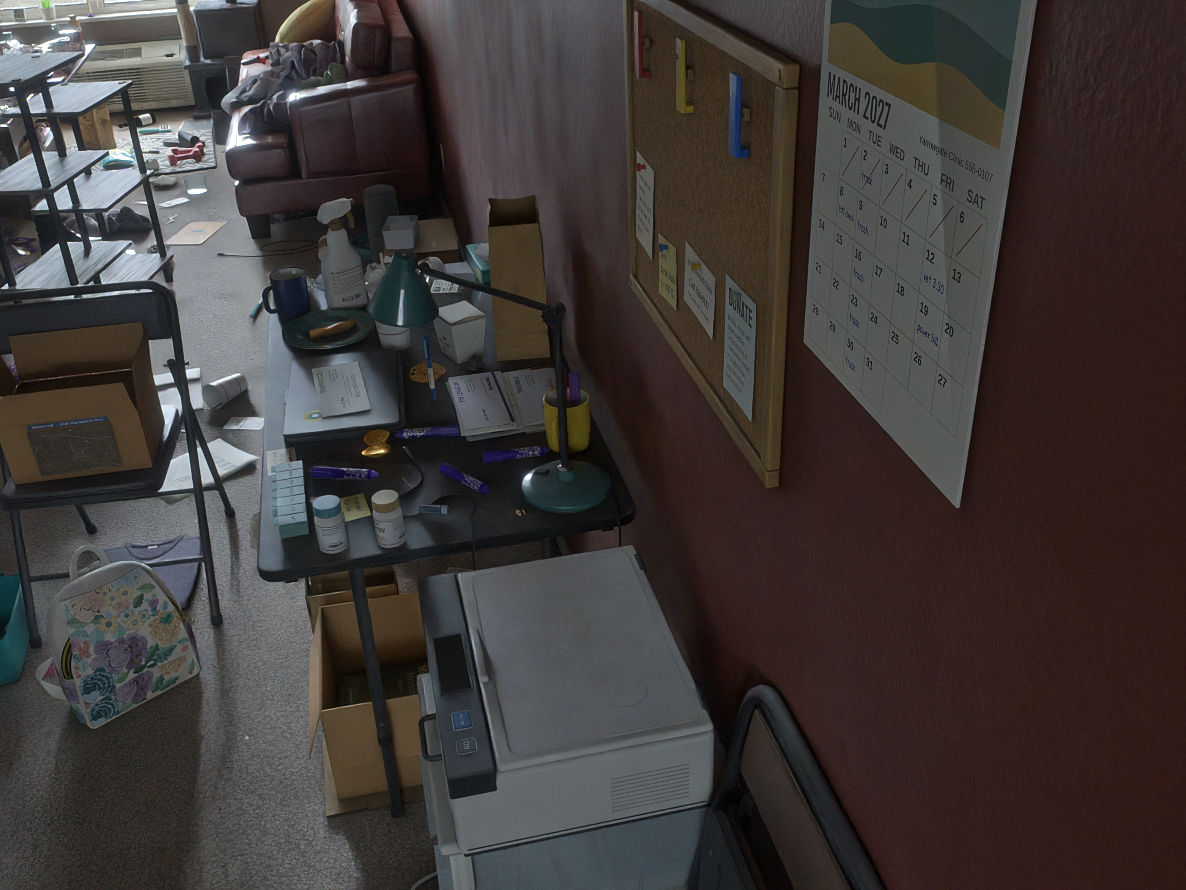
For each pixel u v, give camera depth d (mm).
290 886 2149
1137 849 698
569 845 1909
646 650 1524
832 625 1156
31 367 2687
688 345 1495
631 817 1446
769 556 1325
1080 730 740
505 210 2395
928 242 832
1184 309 589
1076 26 641
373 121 5072
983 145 743
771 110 1085
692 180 1370
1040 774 798
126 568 2538
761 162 1132
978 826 903
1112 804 717
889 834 1088
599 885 1841
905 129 843
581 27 1903
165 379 4013
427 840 2229
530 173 2676
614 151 1798
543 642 1547
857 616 1087
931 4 782
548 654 1525
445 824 1474
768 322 1162
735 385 1313
